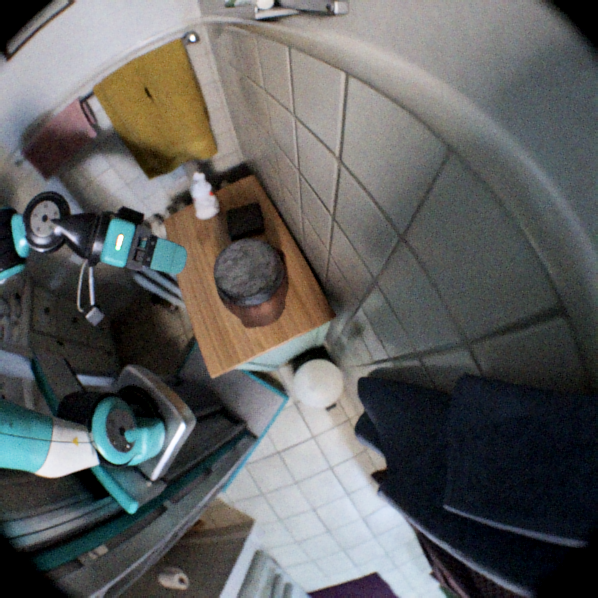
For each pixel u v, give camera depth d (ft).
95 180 1.926
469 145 0.279
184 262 0.987
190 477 1.477
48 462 0.338
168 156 2.025
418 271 0.658
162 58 1.090
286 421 3.858
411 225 0.589
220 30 0.914
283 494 3.391
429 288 0.639
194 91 1.551
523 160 0.205
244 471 3.560
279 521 3.181
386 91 0.363
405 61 0.283
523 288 0.319
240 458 2.372
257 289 1.213
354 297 1.367
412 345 0.904
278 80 0.781
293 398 3.984
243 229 1.934
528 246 0.278
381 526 3.012
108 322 4.063
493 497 0.188
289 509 3.274
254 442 3.086
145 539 0.616
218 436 2.597
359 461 3.548
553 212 0.192
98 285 3.348
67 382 1.121
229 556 2.076
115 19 0.571
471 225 0.392
